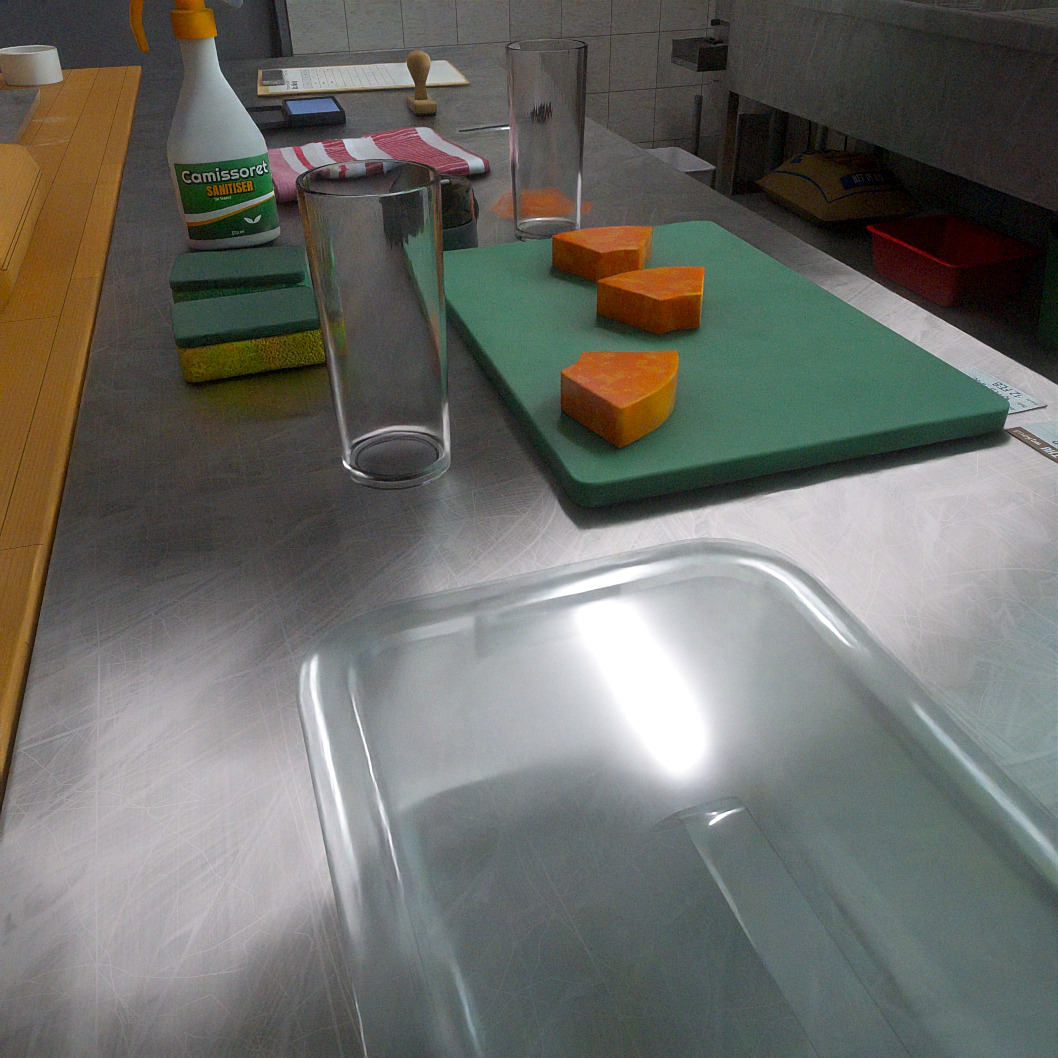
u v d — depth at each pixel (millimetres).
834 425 524
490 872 311
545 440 519
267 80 1485
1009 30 1960
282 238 869
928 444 536
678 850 317
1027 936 290
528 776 344
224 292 695
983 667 386
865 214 2964
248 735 363
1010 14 2109
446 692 380
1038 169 1988
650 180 1009
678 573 442
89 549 467
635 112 3901
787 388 563
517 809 332
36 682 390
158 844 323
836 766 345
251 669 394
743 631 407
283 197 954
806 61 2693
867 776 341
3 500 506
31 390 616
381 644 405
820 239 2952
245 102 1404
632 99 3870
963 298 2461
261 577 446
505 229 879
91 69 1670
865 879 307
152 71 1644
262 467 530
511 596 430
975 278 2428
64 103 1417
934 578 435
